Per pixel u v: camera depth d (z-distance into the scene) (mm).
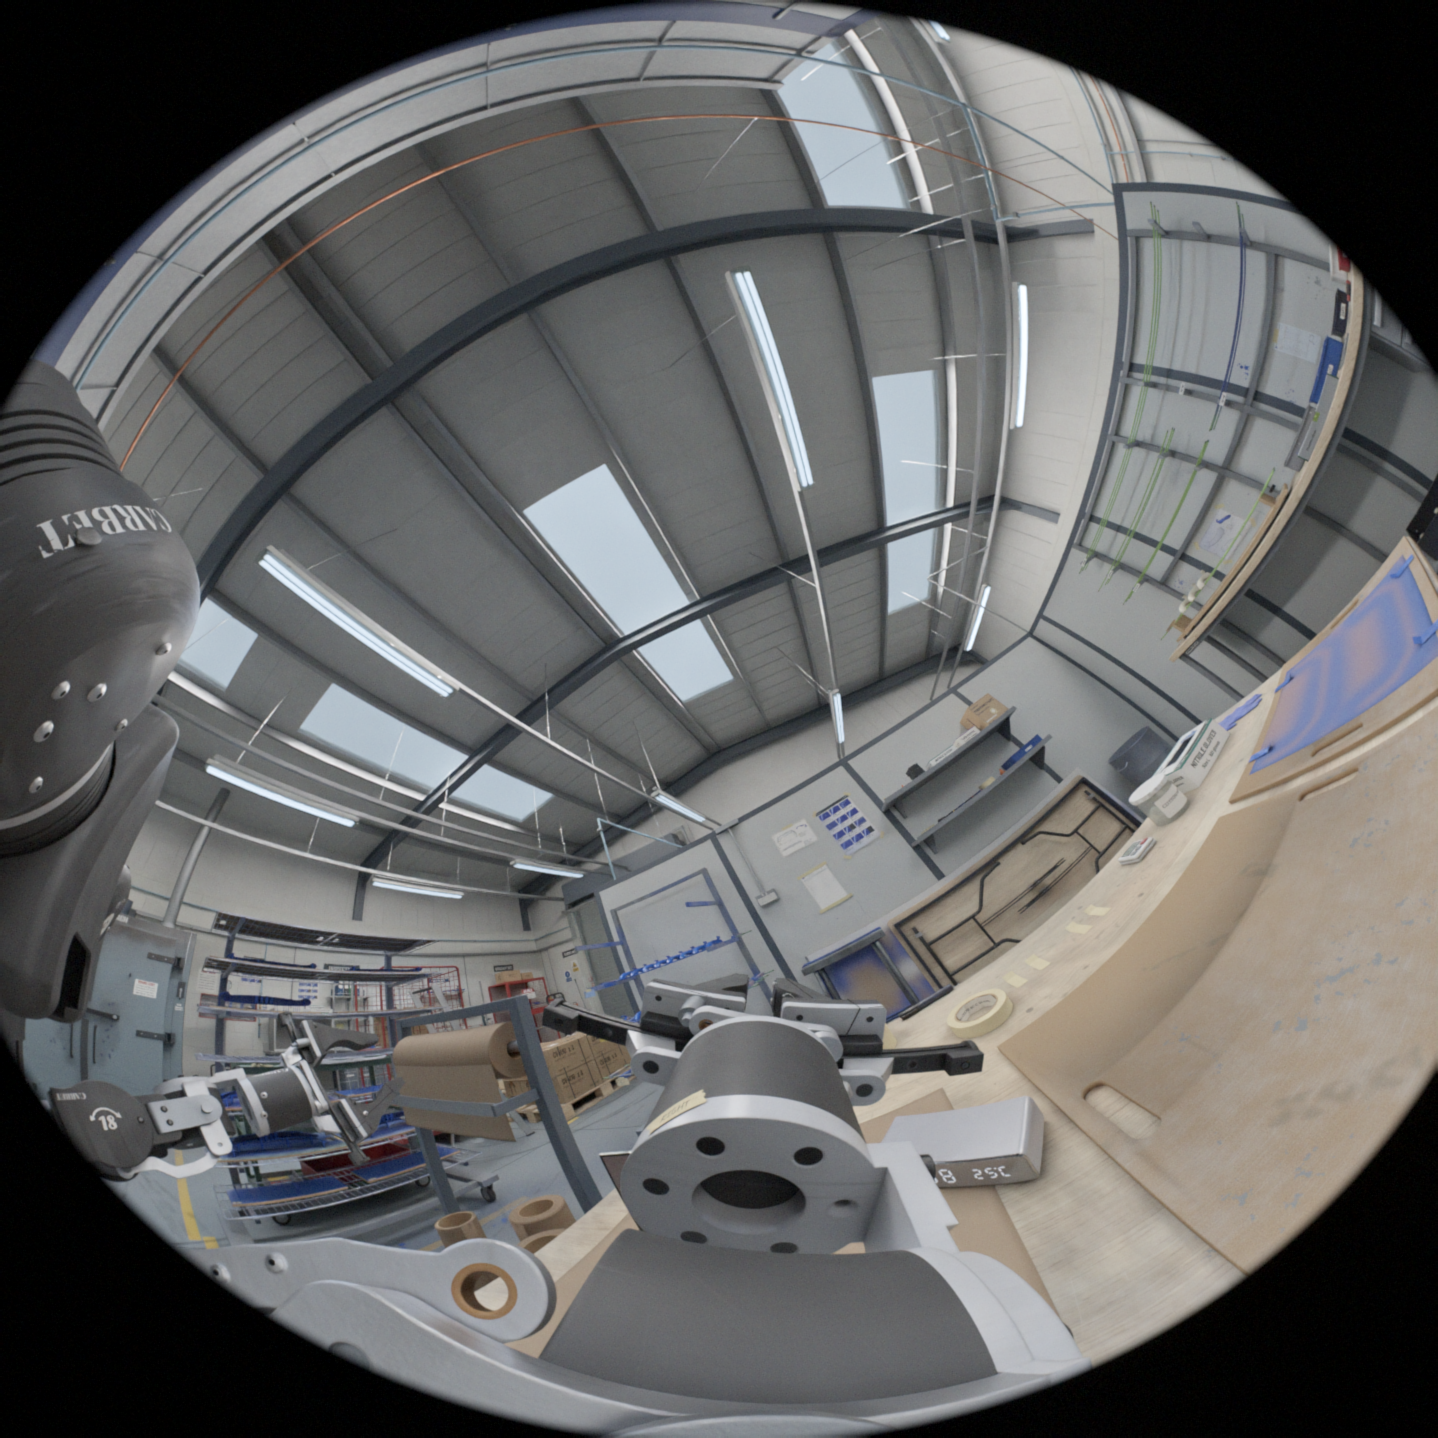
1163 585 1083
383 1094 102
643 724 5592
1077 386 1446
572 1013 92
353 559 1820
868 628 5470
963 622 6018
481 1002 3760
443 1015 401
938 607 5314
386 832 3729
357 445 1310
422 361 993
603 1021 91
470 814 4521
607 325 1407
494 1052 316
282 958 1635
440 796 3684
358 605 2152
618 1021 94
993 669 2381
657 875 2391
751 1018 80
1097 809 1408
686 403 2168
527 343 1340
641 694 5136
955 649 6492
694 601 3963
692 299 1302
